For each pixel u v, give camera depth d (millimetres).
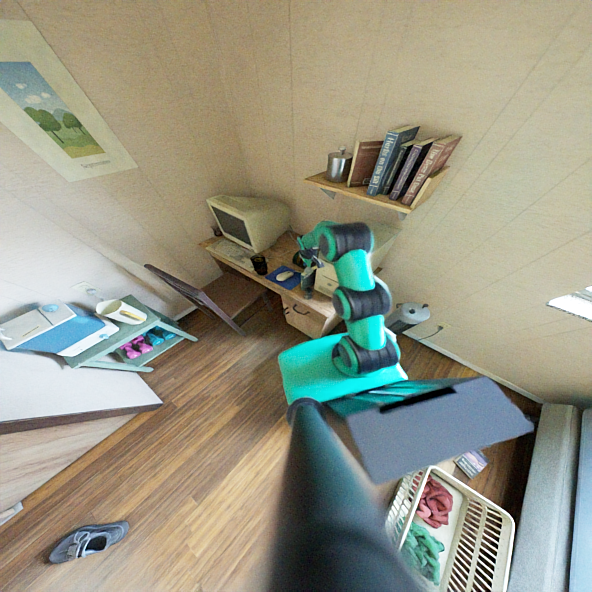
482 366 1440
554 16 402
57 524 994
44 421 725
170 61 757
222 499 1058
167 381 1435
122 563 920
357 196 771
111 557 931
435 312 1285
